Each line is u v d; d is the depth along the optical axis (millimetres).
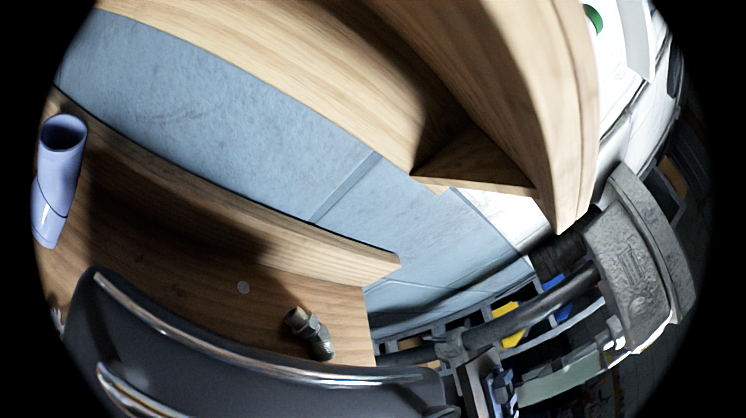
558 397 811
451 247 352
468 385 341
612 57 100
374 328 870
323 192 210
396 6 53
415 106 136
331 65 107
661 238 129
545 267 409
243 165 167
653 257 146
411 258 352
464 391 338
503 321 446
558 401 745
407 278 422
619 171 270
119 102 74
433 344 569
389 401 87
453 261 404
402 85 123
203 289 168
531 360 1323
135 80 73
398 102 132
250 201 190
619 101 152
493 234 354
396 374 110
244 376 55
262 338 183
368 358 256
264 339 184
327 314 267
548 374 273
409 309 664
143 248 130
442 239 323
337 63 107
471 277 529
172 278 145
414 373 118
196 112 120
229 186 180
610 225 277
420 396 101
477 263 451
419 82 123
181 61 86
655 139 250
